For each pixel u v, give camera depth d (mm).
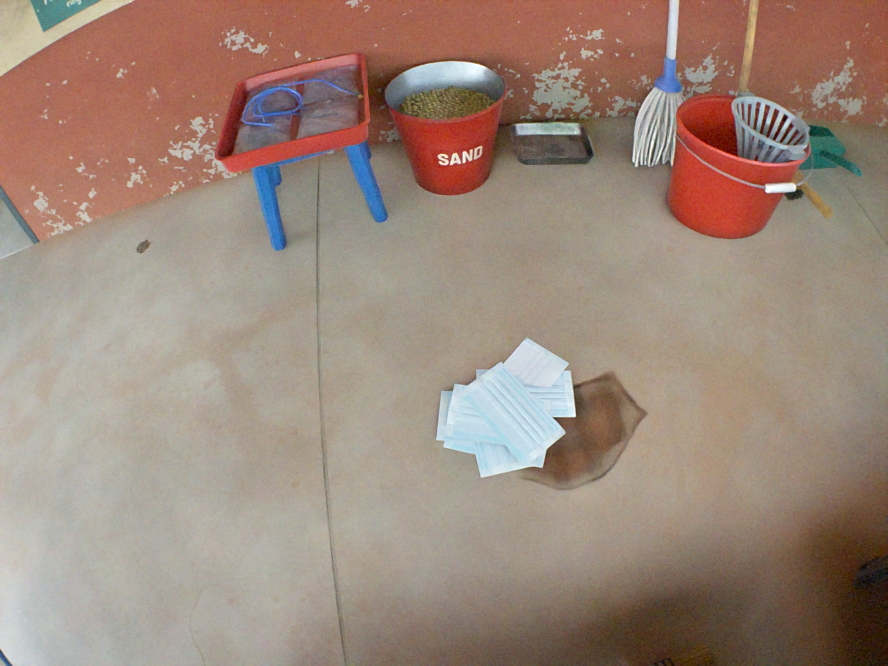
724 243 1130
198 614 763
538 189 1252
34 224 1301
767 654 644
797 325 993
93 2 808
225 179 1388
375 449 927
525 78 1278
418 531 841
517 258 1138
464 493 873
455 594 779
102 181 1266
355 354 1036
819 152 1219
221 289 1157
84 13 829
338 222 1238
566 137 1360
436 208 1238
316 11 1028
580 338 1020
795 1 1036
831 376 917
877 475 781
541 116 1391
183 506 878
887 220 1159
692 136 954
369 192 1148
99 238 1320
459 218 1214
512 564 800
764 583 719
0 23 725
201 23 974
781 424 877
